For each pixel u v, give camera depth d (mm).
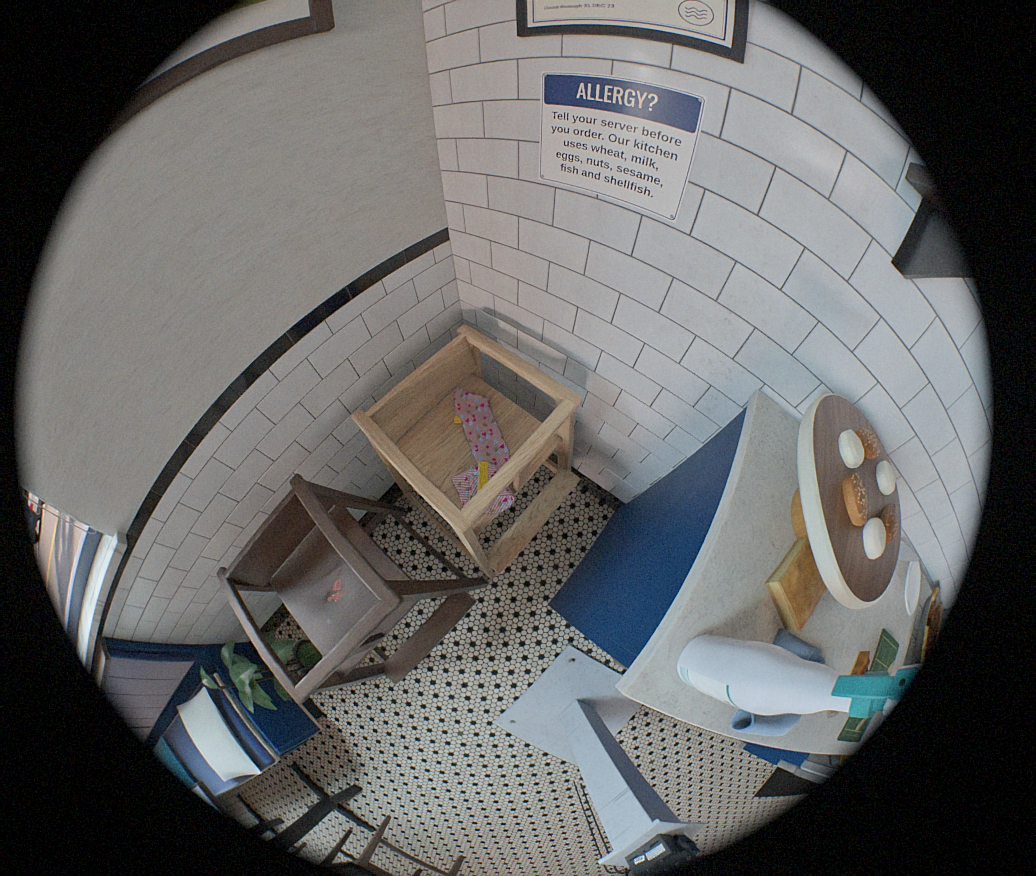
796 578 197
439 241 634
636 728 632
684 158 232
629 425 721
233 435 442
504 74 251
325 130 265
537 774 543
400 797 424
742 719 132
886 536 114
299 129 231
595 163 317
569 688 770
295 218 339
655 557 435
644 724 637
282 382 502
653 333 487
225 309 323
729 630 211
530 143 347
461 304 842
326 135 273
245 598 621
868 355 185
